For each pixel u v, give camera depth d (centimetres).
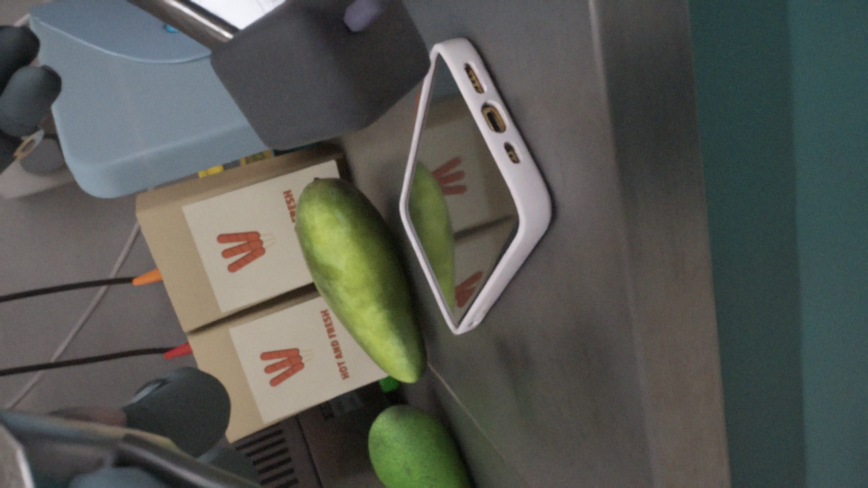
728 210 22.7
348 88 8.7
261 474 60.2
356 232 42.4
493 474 42.8
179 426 11.2
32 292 58.5
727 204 22.6
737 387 25.1
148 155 33.3
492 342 33.8
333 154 53.4
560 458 30.1
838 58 22.5
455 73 23.4
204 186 51.9
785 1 21.2
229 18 9.5
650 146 18.6
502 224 24.4
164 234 50.2
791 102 22.4
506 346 32.0
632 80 17.9
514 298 28.9
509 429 36.1
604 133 18.3
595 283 21.6
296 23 8.4
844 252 25.1
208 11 9.5
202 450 11.8
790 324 25.1
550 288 25.0
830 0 21.8
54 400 75.2
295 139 10.0
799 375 26.0
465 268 30.3
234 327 54.6
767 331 24.8
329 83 8.7
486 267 27.6
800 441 27.1
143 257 74.3
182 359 78.7
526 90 21.6
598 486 27.1
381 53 9.1
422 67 9.6
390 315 44.2
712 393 21.9
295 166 52.4
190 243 51.1
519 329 29.6
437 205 31.1
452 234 30.4
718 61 21.0
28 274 70.9
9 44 24.1
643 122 18.3
